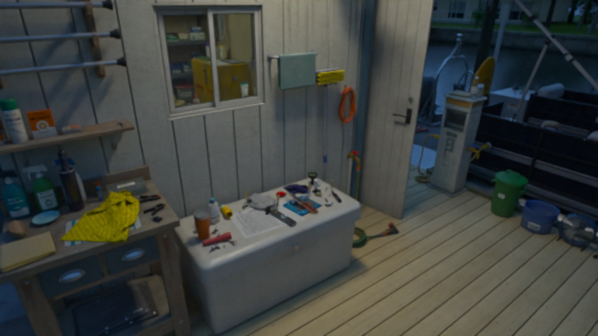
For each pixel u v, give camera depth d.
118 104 1.883
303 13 2.341
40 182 1.687
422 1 2.529
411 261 2.738
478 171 4.342
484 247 2.883
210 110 2.225
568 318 2.207
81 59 1.720
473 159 4.424
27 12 1.531
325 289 2.470
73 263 1.506
